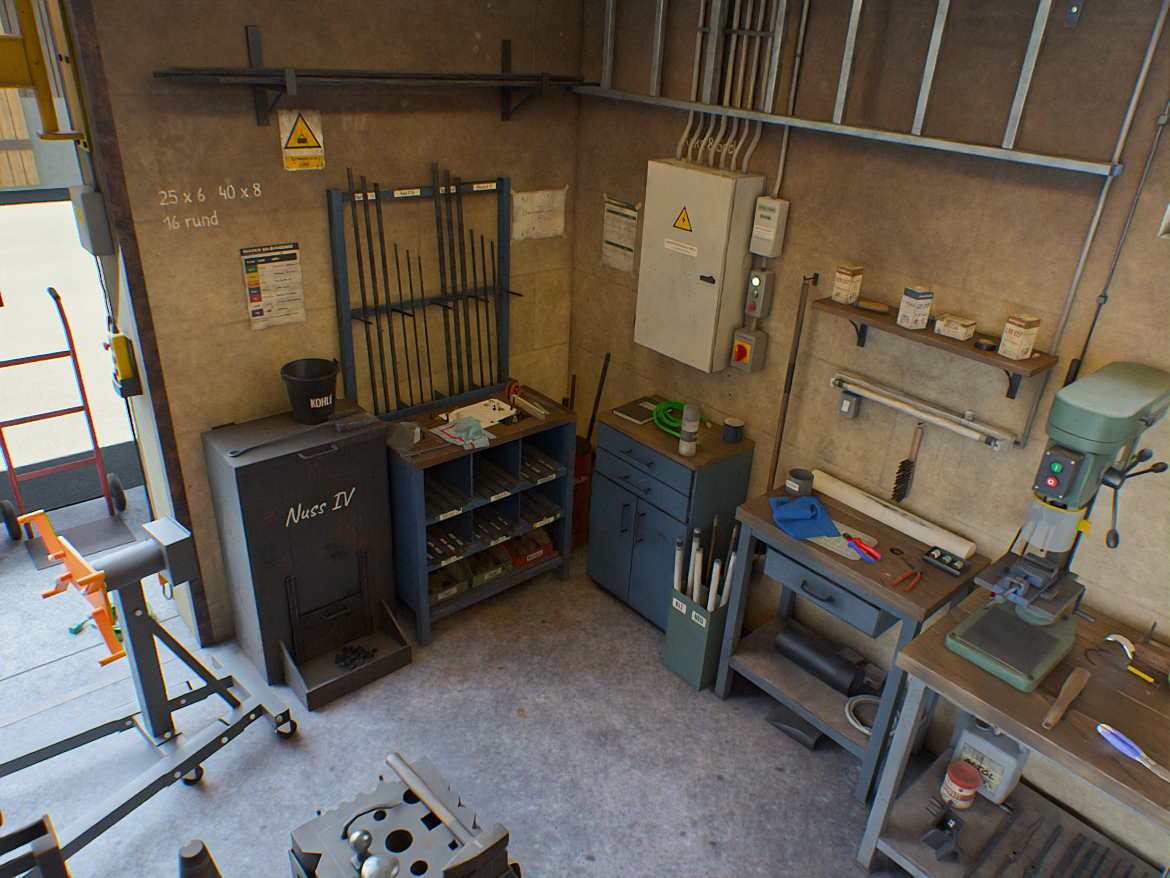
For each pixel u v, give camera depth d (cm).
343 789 282.8
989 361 239.2
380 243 318.4
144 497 437.3
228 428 302.1
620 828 276.2
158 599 364.7
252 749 295.3
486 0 316.7
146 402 296.4
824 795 293.8
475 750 301.5
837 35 268.2
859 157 273.7
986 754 271.5
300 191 296.5
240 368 306.1
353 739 302.3
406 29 300.2
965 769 272.3
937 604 254.1
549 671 340.6
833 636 336.8
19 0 236.5
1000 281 250.6
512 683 333.1
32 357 367.9
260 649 317.3
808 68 278.8
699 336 322.1
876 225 275.6
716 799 289.2
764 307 314.1
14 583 368.0
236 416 312.0
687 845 272.2
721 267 305.0
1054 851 260.1
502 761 297.8
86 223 263.6
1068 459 196.8
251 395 312.9
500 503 371.2
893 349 283.0
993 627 236.9
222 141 273.2
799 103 284.8
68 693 312.7
